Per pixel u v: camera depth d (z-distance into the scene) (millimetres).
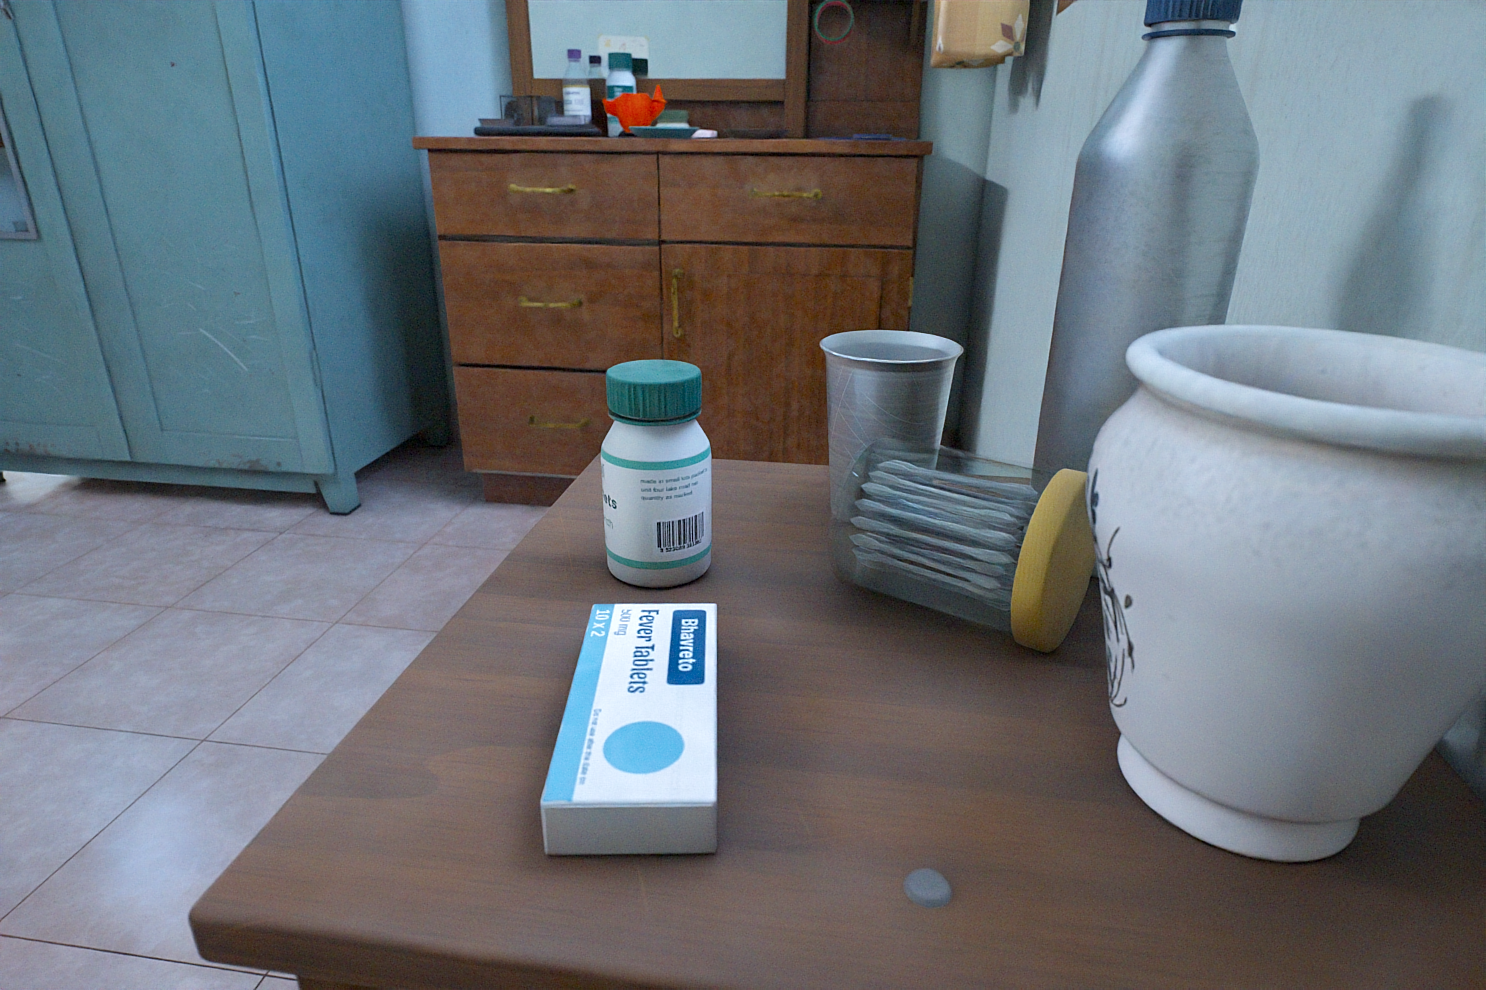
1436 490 193
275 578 1573
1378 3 402
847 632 371
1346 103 425
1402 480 194
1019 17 1202
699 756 265
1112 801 277
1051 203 1133
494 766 290
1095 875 249
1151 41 358
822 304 1580
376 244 1870
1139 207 355
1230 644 221
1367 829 267
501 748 299
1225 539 210
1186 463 221
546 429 1758
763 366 1639
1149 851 258
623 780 255
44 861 960
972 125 1838
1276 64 504
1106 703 326
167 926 883
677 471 382
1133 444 238
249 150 1538
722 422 1693
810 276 1565
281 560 1639
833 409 454
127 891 923
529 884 245
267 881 245
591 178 1560
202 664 1317
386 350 1936
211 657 1335
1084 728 312
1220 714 234
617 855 255
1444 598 193
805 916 235
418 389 2085
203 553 1664
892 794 279
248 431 1760
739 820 268
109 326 1712
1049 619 334
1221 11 340
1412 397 258
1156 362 232
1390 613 197
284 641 1379
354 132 1766
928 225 1925
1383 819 271
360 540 1723
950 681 338
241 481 1833
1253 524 206
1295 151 474
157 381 1748
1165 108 347
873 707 322
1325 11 451
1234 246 362
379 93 1845
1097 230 370
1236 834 255
